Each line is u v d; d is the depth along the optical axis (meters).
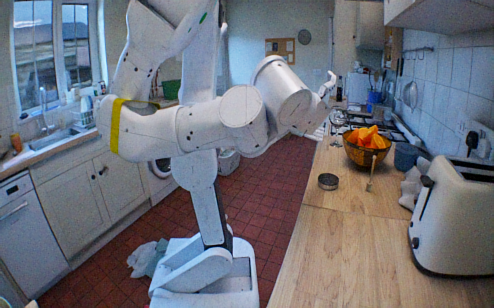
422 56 0.909
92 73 1.741
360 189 0.595
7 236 0.567
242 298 0.780
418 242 0.315
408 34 1.116
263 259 1.414
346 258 0.370
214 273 0.763
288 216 1.854
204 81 0.593
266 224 1.766
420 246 0.308
